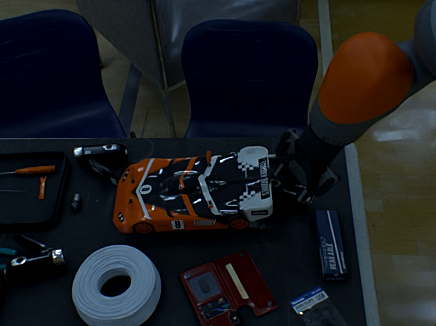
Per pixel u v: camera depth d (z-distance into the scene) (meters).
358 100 0.952
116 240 1.336
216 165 1.322
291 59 1.775
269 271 1.254
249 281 1.235
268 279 1.242
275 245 1.294
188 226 1.258
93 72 1.986
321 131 1.043
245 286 1.227
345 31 2.948
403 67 0.933
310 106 2.627
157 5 2.063
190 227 1.261
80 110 2.043
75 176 1.471
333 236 1.260
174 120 2.638
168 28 2.306
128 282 1.264
